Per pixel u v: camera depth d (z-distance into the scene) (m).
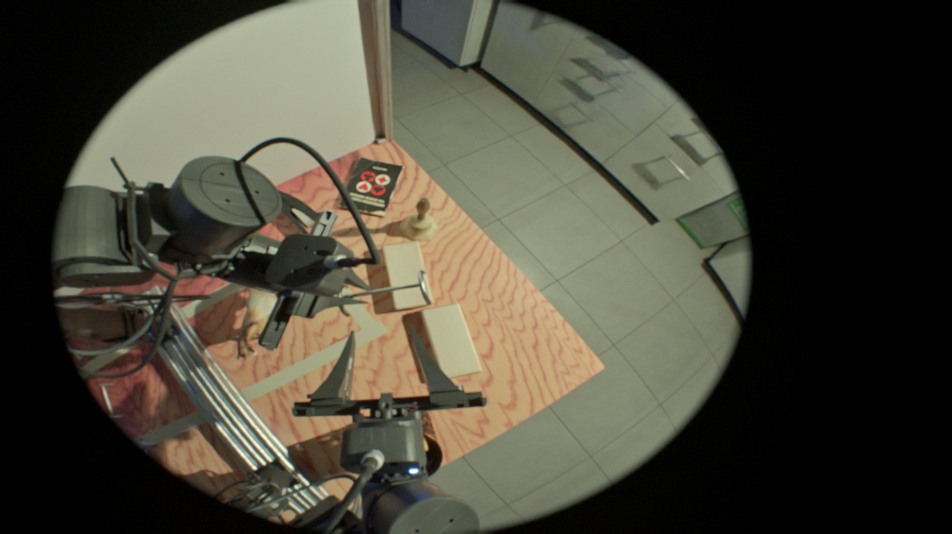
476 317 0.612
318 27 0.363
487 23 1.348
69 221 0.137
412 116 1.615
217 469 0.521
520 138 1.581
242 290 0.624
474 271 0.638
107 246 0.152
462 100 1.652
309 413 0.255
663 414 1.190
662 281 1.367
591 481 1.110
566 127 1.472
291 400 0.565
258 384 0.572
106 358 0.577
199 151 0.477
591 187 1.503
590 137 1.392
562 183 1.507
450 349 0.556
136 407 0.550
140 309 0.467
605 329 1.305
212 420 0.515
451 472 1.140
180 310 0.601
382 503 0.172
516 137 1.583
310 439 0.545
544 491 1.107
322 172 0.702
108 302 0.220
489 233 1.428
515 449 1.166
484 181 1.504
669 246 1.418
